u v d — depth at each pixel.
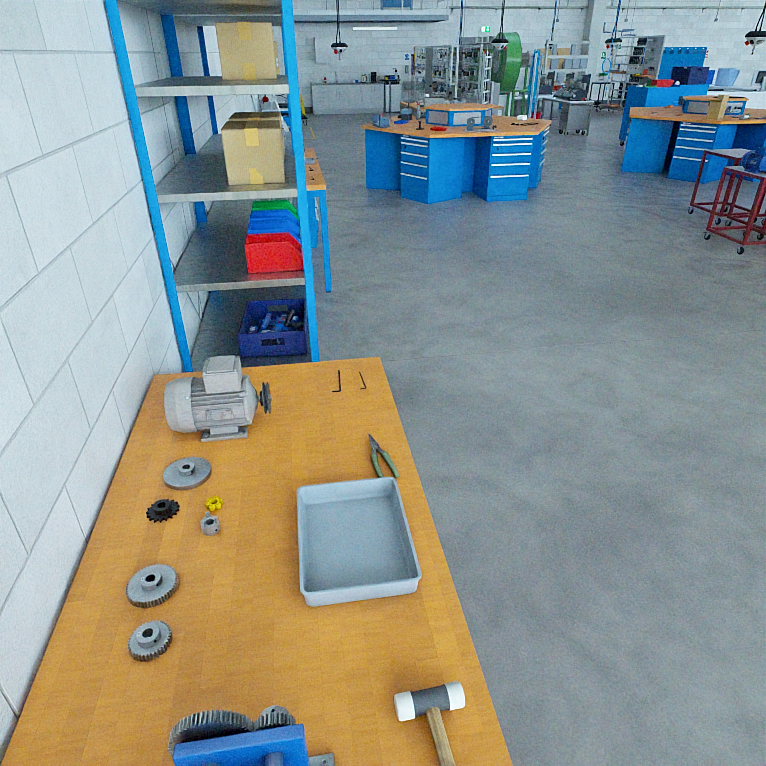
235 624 1.082
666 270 5.302
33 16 1.258
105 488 1.439
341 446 1.567
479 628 2.033
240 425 1.610
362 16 17.046
